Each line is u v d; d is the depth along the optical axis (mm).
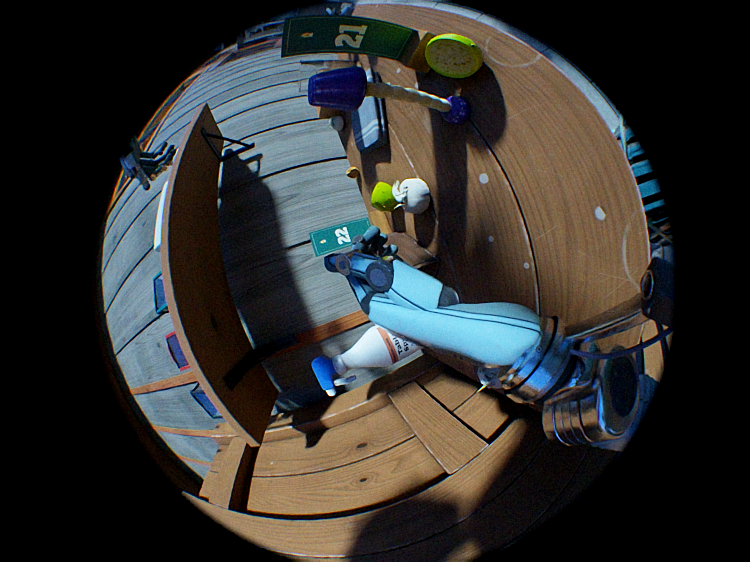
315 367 295
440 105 96
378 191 279
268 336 418
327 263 140
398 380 451
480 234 180
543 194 88
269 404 301
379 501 114
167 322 245
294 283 452
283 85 345
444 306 97
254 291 407
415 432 252
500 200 135
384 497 123
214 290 272
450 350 94
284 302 440
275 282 432
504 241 152
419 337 103
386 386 439
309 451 256
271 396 334
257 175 387
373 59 114
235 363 259
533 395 53
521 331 68
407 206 235
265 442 270
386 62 108
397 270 108
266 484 113
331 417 354
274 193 421
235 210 373
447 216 219
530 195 101
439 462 163
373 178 367
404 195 227
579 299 82
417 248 292
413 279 103
